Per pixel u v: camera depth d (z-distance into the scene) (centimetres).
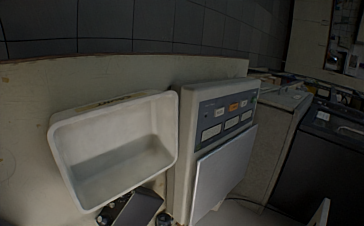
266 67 265.3
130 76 25.5
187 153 31.3
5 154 15.2
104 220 26.1
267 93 67.4
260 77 150.1
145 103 28.7
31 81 15.8
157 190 38.9
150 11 105.0
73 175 22.5
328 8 250.8
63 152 20.6
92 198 22.1
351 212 43.1
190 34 137.4
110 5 85.4
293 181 56.7
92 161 24.4
